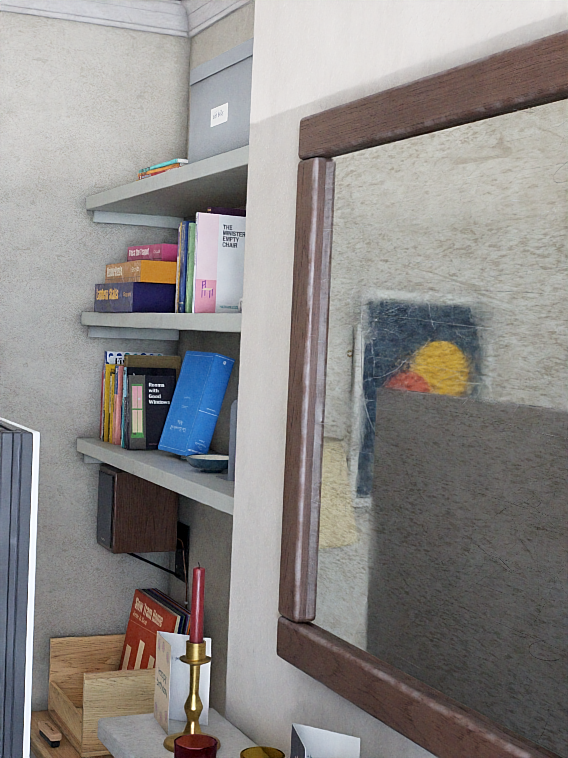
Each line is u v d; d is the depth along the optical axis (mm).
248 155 2148
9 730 1143
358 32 1601
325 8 1694
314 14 1726
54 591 3172
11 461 1124
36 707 3167
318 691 1660
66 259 3140
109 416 3100
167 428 2831
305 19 1754
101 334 3170
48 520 3156
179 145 3251
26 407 3117
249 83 2204
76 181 3140
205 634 3034
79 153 3140
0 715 1132
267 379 1846
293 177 1778
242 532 1921
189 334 3195
